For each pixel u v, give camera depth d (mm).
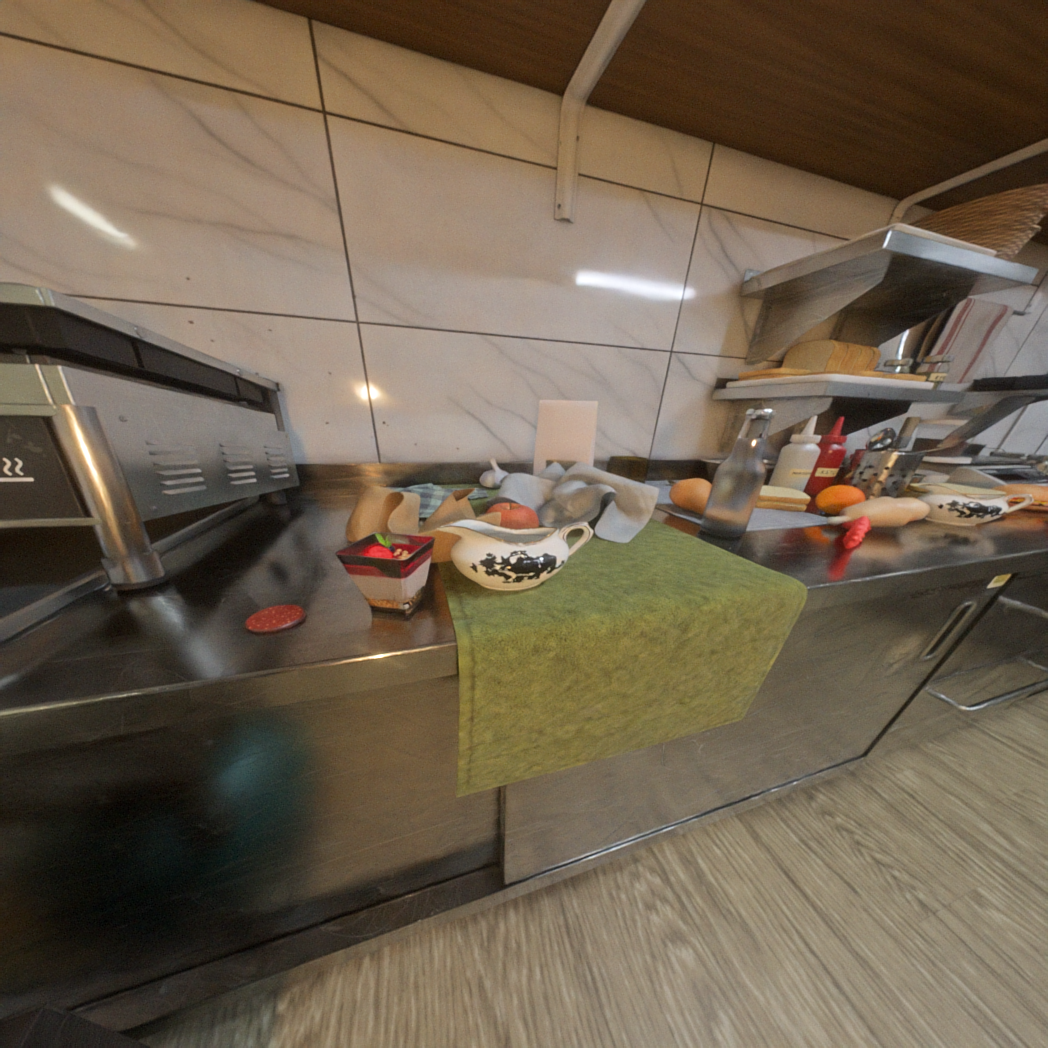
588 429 632
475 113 519
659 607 287
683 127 586
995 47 448
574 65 487
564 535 311
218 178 478
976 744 988
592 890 661
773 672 466
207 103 447
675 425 861
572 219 609
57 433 246
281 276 540
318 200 514
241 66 441
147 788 303
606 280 671
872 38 442
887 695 635
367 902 506
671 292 715
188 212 484
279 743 322
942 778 890
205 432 369
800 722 575
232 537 419
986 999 548
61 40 399
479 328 647
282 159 486
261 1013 516
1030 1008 541
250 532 437
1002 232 607
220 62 436
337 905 485
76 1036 274
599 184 600
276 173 491
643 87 517
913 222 683
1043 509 664
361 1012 520
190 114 447
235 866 385
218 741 302
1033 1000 549
